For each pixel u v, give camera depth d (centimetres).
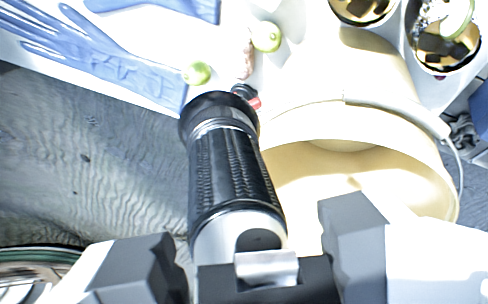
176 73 50.7
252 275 5.3
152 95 54.5
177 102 55.5
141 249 5.1
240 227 7.1
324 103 30.0
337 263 5.9
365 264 5.3
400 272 5.2
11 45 49.4
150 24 44.7
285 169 50.2
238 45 43.5
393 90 34.2
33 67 51.9
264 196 8.4
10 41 48.9
